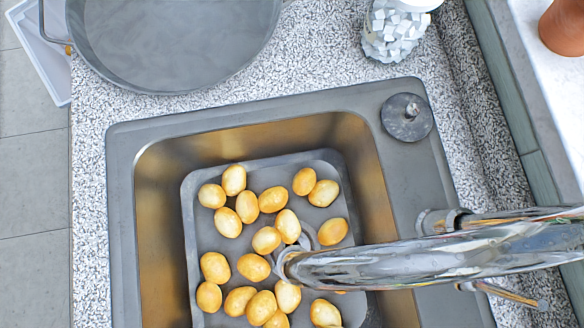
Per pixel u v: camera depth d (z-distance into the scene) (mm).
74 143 471
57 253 1298
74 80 495
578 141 316
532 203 401
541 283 388
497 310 417
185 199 615
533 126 387
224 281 570
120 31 514
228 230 579
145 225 467
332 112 485
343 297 587
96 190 455
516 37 353
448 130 477
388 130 464
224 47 507
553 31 323
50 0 1294
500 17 371
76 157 466
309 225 619
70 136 1416
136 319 412
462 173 461
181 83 492
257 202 601
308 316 580
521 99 401
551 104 326
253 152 593
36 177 1372
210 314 579
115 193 450
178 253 560
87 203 450
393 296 492
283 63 503
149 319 432
